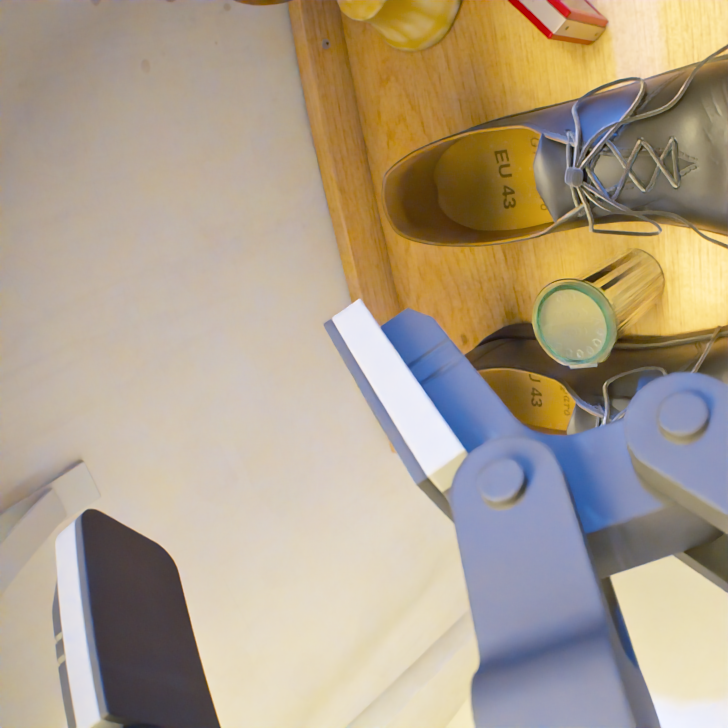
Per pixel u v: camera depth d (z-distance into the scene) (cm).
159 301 32.4
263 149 36.6
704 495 5.4
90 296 28.5
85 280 28.0
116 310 30.0
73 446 28.9
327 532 47.3
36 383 26.5
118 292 30.0
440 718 65.2
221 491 38.2
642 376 34.9
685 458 5.7
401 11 32.2
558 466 6.0
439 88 37.4
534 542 5.6
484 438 7.0
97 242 28.2
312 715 47.8
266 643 42.9
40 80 22.2
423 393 7.1
